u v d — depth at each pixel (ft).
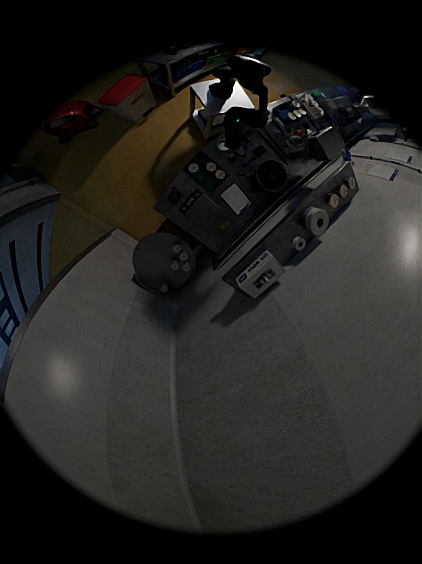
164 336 3.844
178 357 3.380
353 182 1.195
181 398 2.503
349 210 1.506
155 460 1.152
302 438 0.773
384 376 0.520
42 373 0.791
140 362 2.763
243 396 1.643
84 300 2.507
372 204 1.114
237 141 1.393
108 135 2.135
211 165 2.272
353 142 1.393
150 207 4.957
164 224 4.222
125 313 3.331
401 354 0.450
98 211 4.309
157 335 3.685
